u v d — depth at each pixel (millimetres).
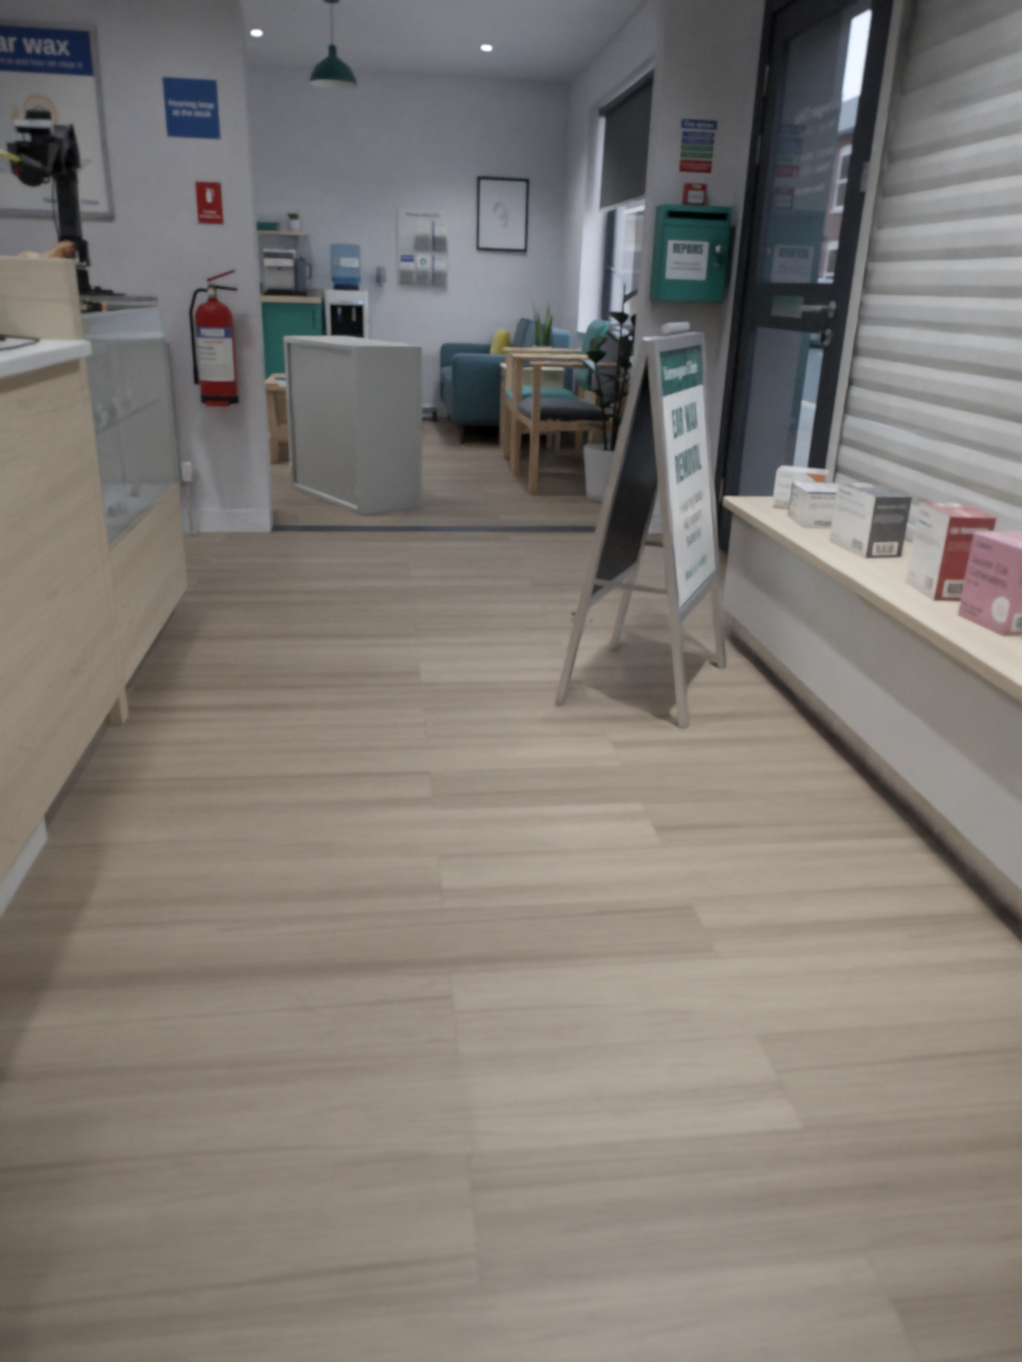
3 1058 1402
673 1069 1424
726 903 1815
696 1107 1359
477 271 7906
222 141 3794
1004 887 1817
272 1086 1369
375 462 4690
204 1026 1474
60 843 1932
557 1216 1192
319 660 2904
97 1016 1487
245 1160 1253
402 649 3013
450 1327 1061
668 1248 1157
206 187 3841
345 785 2191
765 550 2827
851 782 2284
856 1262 1148
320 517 4644
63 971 1580
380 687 2726
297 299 7283
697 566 2651
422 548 4165
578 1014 1525
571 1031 1490
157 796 2118
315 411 4928
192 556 3929
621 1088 1387
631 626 3290
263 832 1995
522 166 7670
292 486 5274
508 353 6206
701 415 2684
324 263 7748
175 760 2277
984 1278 1135
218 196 3857
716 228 4006
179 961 1612
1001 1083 1419
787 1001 1569
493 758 2340
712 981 1608
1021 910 1769
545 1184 1234
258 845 1948
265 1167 1245
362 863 1900
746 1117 1345
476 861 1920
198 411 4139
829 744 2473
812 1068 1434
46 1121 1301
